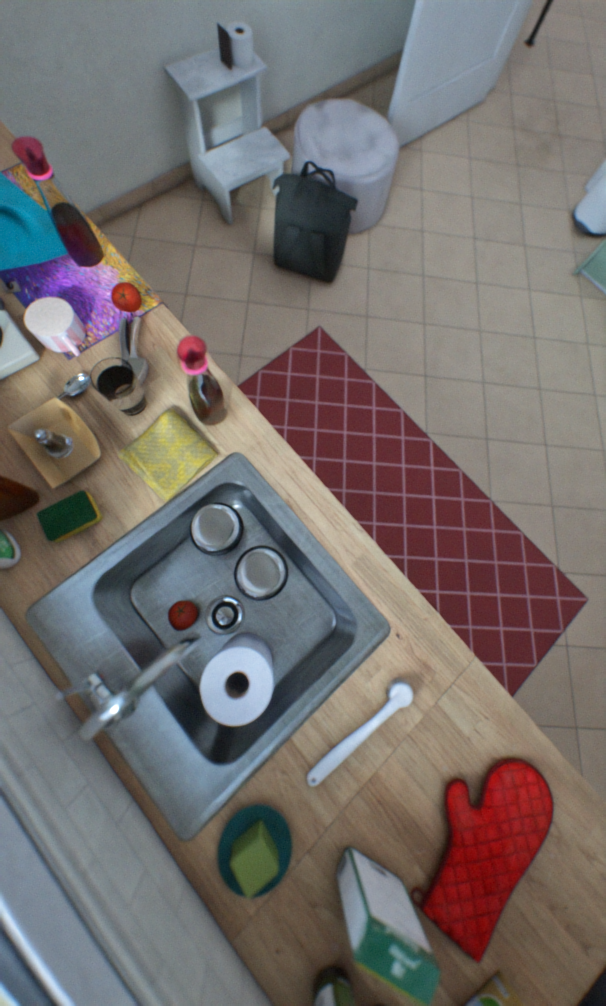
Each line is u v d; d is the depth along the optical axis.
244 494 0.924
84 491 0.792
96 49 1.567
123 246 2.055
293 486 0.871
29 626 0.746
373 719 0.733
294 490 0.869
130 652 0.762
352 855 0.679
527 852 0.708
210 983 0.566
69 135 1.712
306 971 0.655
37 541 0.787
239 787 0.709
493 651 1.696
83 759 0.655
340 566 0.835
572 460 1.990
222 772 0.713
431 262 2.236
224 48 1.723
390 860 0.706
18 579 0.766
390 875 0.688
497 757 0.768
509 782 0.734
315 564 0.828
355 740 0.726
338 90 2.459
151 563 0.933
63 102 1.619
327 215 1.781
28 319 0.846
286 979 0.650
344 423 1.910
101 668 0.737
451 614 1.720
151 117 1.872
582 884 0.727
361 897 0.590
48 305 0.860
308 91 2.333
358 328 2.068
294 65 2.158
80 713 0.717
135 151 1.935
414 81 2.107
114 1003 0.454
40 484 0.817
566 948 0.699
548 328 2.196
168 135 1.983
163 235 2.099
